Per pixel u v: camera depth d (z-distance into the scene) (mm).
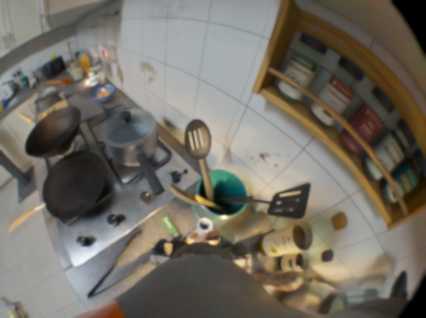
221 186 423
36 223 1026
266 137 301
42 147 444
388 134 77
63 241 330
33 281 666
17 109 845
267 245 345
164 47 368
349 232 199
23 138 1072
